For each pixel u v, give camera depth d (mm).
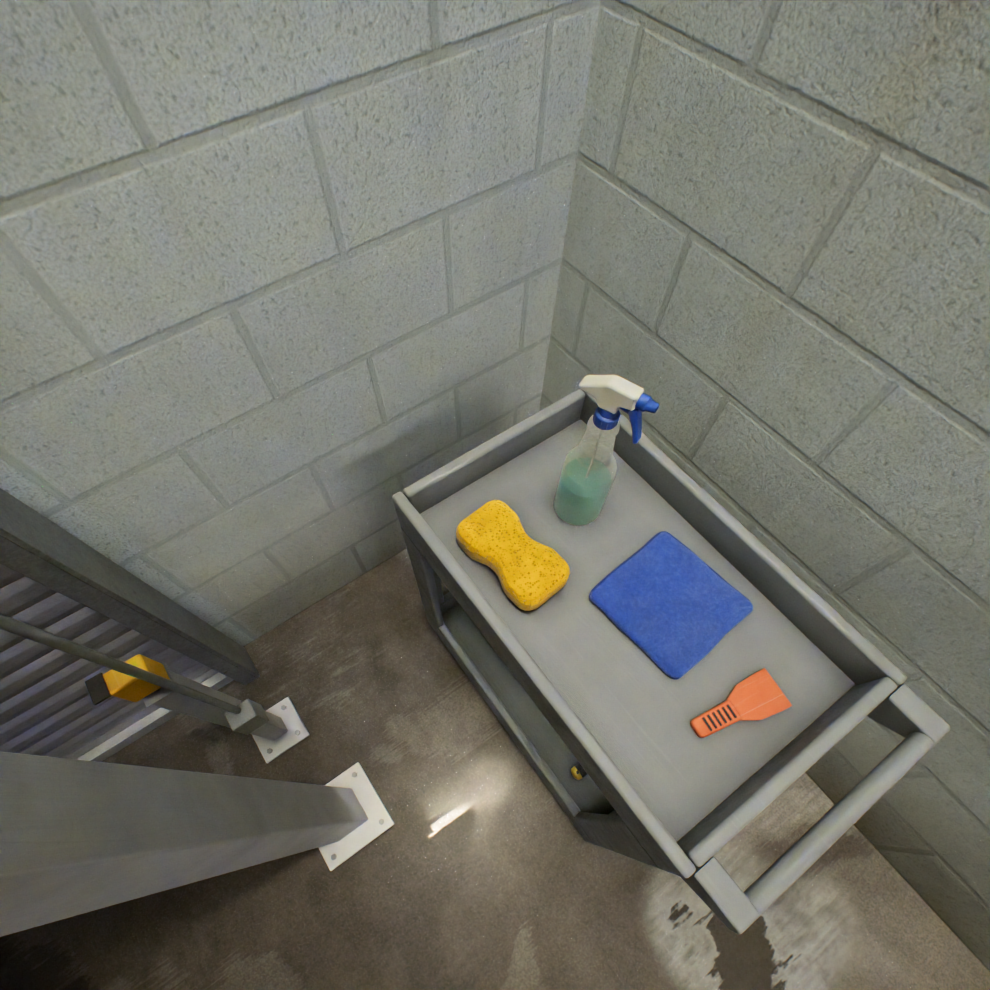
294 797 936
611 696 798
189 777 623
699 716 772
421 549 913
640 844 744
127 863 453
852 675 796
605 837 961
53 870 366
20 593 905
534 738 1306
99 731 1401
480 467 942
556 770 1274
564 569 829
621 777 684
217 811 636
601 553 902
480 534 855
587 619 851
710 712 773
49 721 1242
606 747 766
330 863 1357
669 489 919
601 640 836
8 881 335
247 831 679
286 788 926
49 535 849
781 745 764
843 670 807
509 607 862
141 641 1208
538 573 824
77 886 422
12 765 386
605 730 777
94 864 406
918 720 711
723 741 768
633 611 837
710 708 788
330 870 1350
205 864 639
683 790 740
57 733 1301
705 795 737
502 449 939
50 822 386
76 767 449
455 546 912
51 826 385
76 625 1044
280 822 803
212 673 1523
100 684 846
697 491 870
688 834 709
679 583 858
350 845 1374
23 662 1037
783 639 832
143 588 1105
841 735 703
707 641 815
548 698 730
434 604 1202
